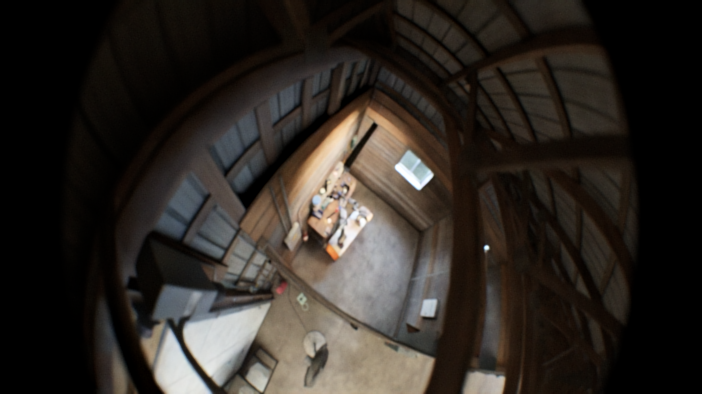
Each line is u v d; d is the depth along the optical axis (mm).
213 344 862
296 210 2222
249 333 2051
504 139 1173
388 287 4055
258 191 1327
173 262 358
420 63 1911
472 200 497
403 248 4697
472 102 690
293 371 2503
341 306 3498
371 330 1448
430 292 3135
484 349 2520
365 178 4865
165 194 219
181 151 242
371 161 4232
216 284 731
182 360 376
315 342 2922
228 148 717
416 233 5114
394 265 4372
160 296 199
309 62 647
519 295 552
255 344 2444
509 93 562
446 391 217
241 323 1543
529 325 604
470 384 3251
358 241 4298
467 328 281
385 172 4231
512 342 438
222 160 707
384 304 3833
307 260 3664
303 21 403
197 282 488
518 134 830
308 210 2922
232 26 274
